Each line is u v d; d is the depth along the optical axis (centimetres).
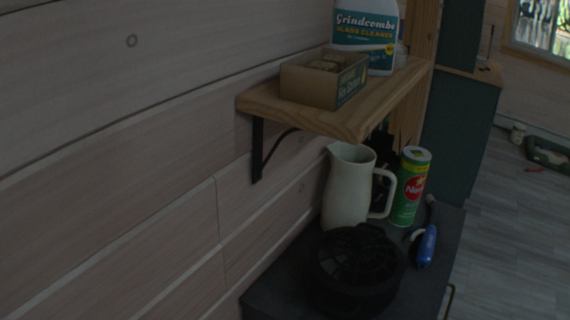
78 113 26.3
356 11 50.4
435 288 63.9
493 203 230.3
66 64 23.9
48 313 27.0
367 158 75.2
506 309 147.0
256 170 53.6
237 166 50.0
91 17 24.4
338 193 72.1
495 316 144.1
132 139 32.5
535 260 176.4
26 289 24.5
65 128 25.5
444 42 190.0
